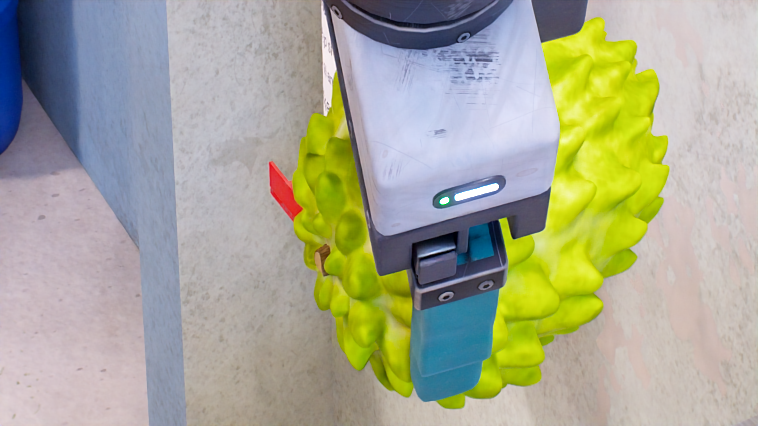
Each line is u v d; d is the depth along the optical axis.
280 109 2.356
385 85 0.547
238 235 2.380
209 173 2.338
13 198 3.176
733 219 1.704
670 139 1.767
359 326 0.670
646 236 1.826
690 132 1.738
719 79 1.688
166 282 2.403
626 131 0.686
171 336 2.419
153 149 2.365
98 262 3.043
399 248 0.570
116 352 2.877
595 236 0.682
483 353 0.628
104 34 3.042
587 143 0.675
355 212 0.667
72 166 3.242
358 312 0.672
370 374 2.402
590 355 1.947
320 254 0.684
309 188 0.689
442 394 0.653
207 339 2.402
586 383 1.963
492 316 0.609
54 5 3.233
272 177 2.010
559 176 0.668
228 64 2.307
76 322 2.931
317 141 0.683
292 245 2.418
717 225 1.726
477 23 0.547
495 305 0.604
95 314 2.945
